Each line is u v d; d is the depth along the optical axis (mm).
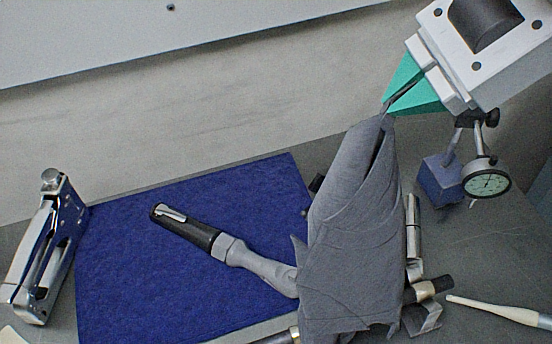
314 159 861
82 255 754
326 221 458
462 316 701
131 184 911
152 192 819
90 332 687
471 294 720
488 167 615
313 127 960
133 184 913
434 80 362
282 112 901
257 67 803
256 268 708
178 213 753
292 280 687
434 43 361
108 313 702
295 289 683
